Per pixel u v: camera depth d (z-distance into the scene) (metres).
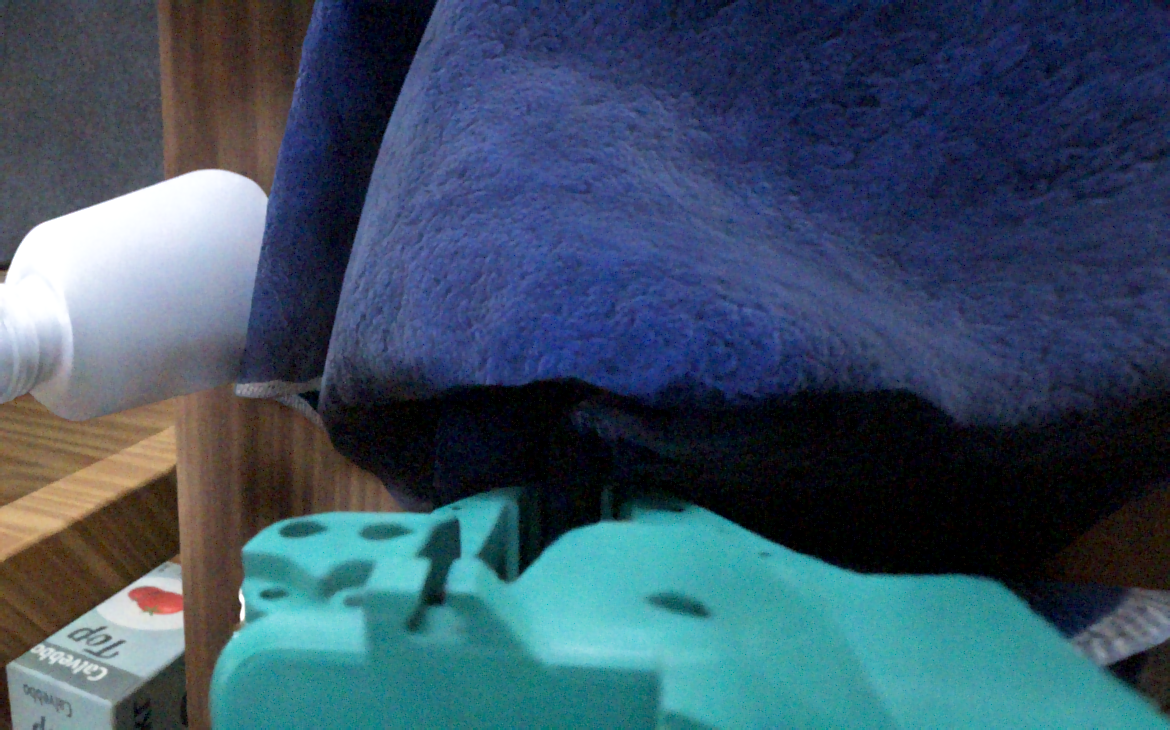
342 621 0.085
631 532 0.090
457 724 0.081
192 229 0.265
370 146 0.255
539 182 0.144
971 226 0.138
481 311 0.140
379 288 0.157
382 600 0.080
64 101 1.399
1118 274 0.133
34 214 1.507
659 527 0.090
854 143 0.141
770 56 0.144
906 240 0.140
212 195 0.276
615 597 0.080
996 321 0.134
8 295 0.219
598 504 0.157
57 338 0.225
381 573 0.083
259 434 0.329
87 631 0.683
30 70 1.425
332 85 0.246
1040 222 0.135
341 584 0.098
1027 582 0.157
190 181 0.274
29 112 1.451
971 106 0.137
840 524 0.182
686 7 0.147
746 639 0.075
